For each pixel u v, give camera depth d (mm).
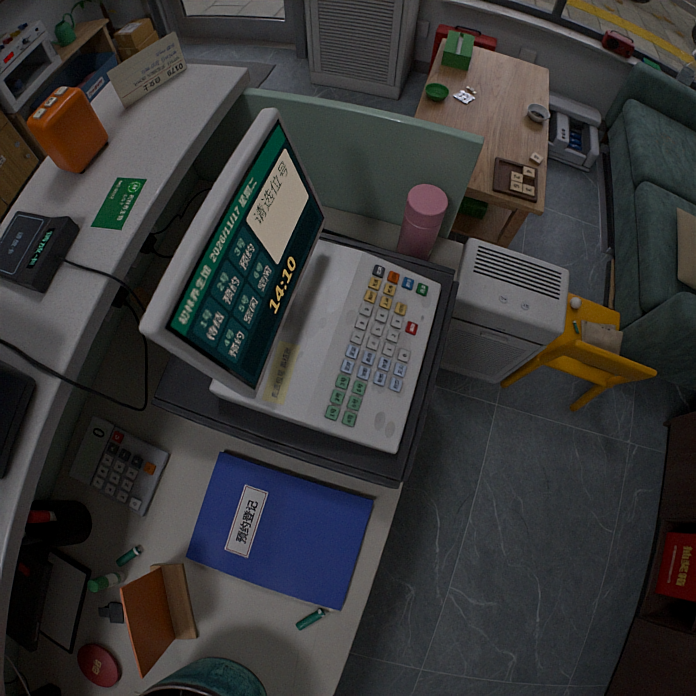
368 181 710
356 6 1509
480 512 1328
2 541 330
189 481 636
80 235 456
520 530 1305
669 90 1410
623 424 1429
